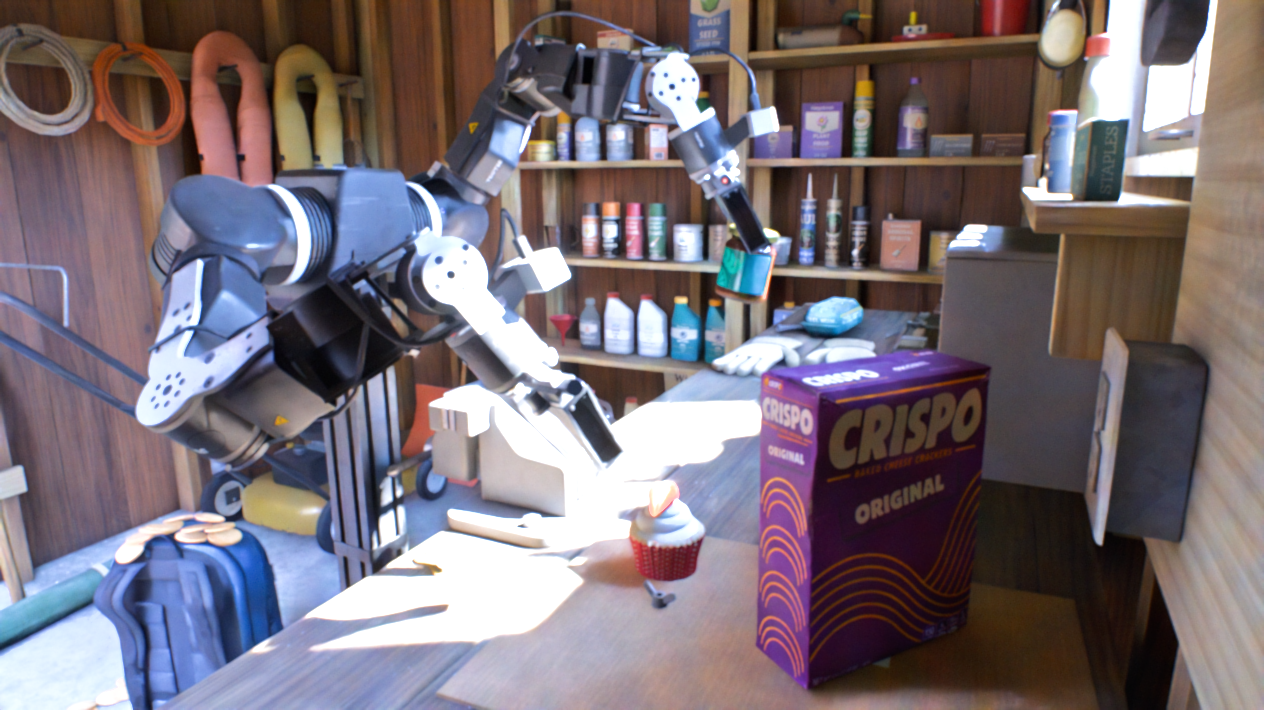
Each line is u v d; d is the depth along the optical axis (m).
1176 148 0.929
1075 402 0.662
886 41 2.623
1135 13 1.198
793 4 2.729
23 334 2.370
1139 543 0.985
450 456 0.824
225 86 2.920
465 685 0.533
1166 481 0.424
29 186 2.347
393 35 3.492
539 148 2.930
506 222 2.938
